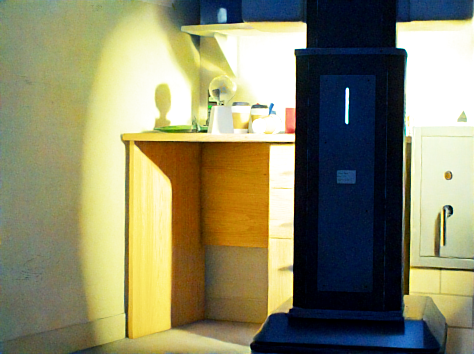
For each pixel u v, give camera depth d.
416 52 4.160
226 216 4.440
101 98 3.902
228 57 4.399
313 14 2.859
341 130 2.819
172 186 4.277
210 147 4.464
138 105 4.124
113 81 3.968
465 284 3.700
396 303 2.835
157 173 4.173
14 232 3.478
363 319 2.812
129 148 4.075
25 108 3.515
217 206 4.456
